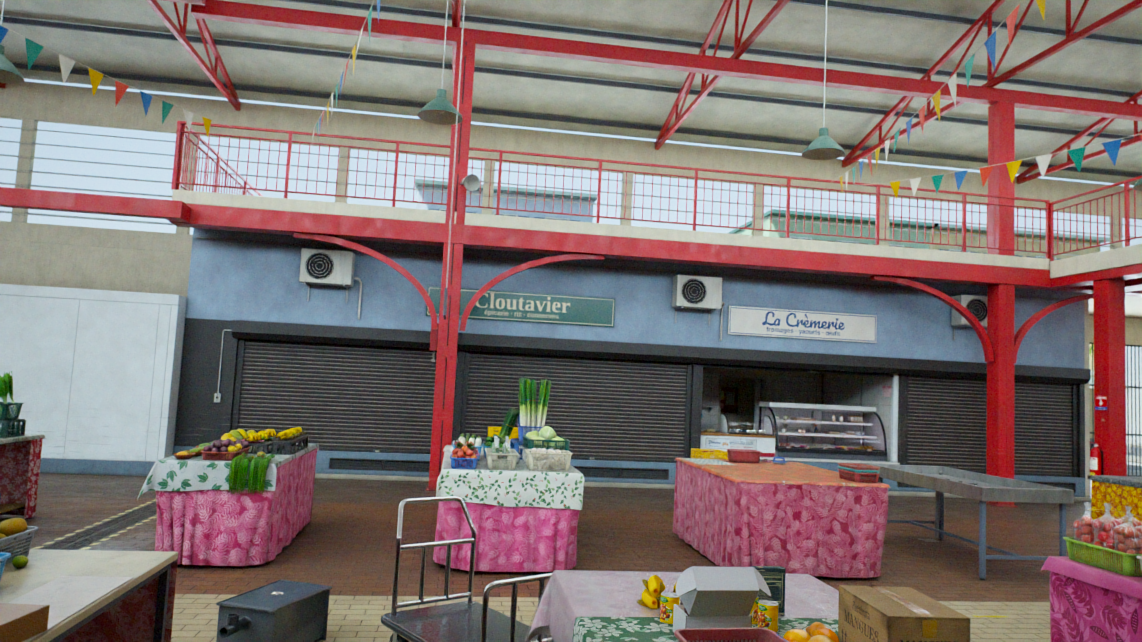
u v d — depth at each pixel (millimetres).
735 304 13841
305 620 4814
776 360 13665
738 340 13799
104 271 16397
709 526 7901
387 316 12935
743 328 13797
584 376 13429
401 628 4407
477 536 6879
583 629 2895
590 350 13192
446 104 8871
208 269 12574
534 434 7937
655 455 13520
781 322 13910
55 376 11791
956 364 14165
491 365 13210
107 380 11894
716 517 7725
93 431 11811
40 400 11735
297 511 7858
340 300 12842
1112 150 9102
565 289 13410
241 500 6713
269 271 12711
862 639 2637
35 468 8306
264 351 12693
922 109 8282
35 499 8319
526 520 6969
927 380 14365
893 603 2630
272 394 12655
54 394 11770
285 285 12732
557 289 13390
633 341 13518
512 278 13290
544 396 8247
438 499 4927
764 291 13940
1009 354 13444
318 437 12709
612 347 13251
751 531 7219
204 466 6684
